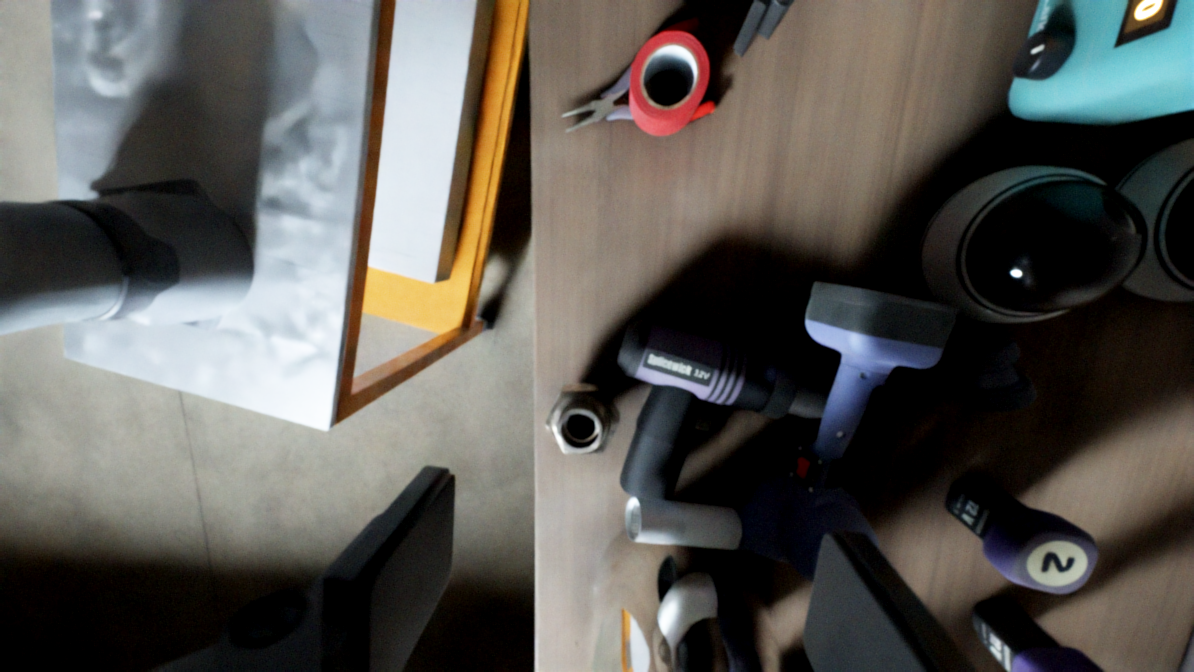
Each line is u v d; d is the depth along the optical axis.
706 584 0.396
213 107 0.565
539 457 0.494
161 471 1.682
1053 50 0.303
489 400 1.450
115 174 0.602
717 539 0.398
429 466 0.111
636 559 0.440
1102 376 0.403
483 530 1.561
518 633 1.634
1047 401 0.413
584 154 0.418
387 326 1.440
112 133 0.590
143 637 1.872
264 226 0.591
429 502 0.099
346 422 1.539
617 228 0.428
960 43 0.365
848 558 0.093
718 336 0.438
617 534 0.502
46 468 1.745
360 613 0.078
